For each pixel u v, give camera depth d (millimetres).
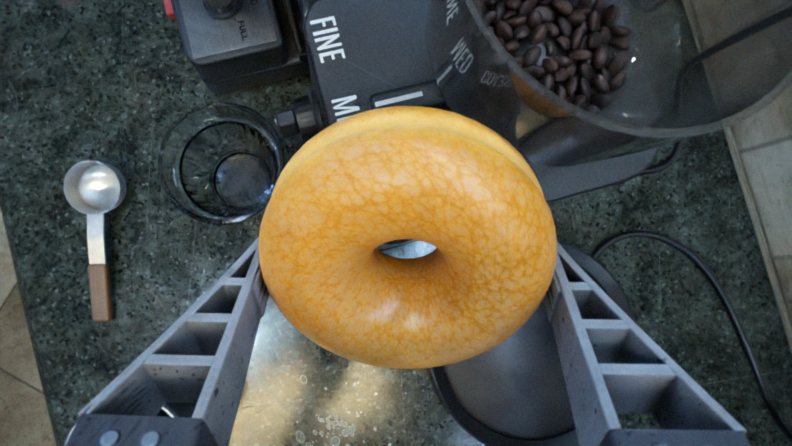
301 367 409
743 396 442
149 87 416
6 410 1219
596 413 120
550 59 203
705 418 118
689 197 452
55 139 406
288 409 406
